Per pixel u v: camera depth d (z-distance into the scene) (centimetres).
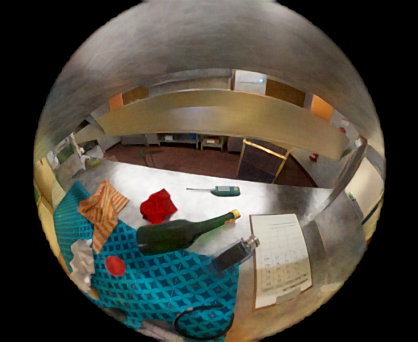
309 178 166.5
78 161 39.3
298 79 5.6
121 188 37.0
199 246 22.3
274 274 13.2
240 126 15.8
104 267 9.0
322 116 10.0
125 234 21.2
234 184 42.5
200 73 181.0
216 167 202.6
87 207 21.3
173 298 9.5
